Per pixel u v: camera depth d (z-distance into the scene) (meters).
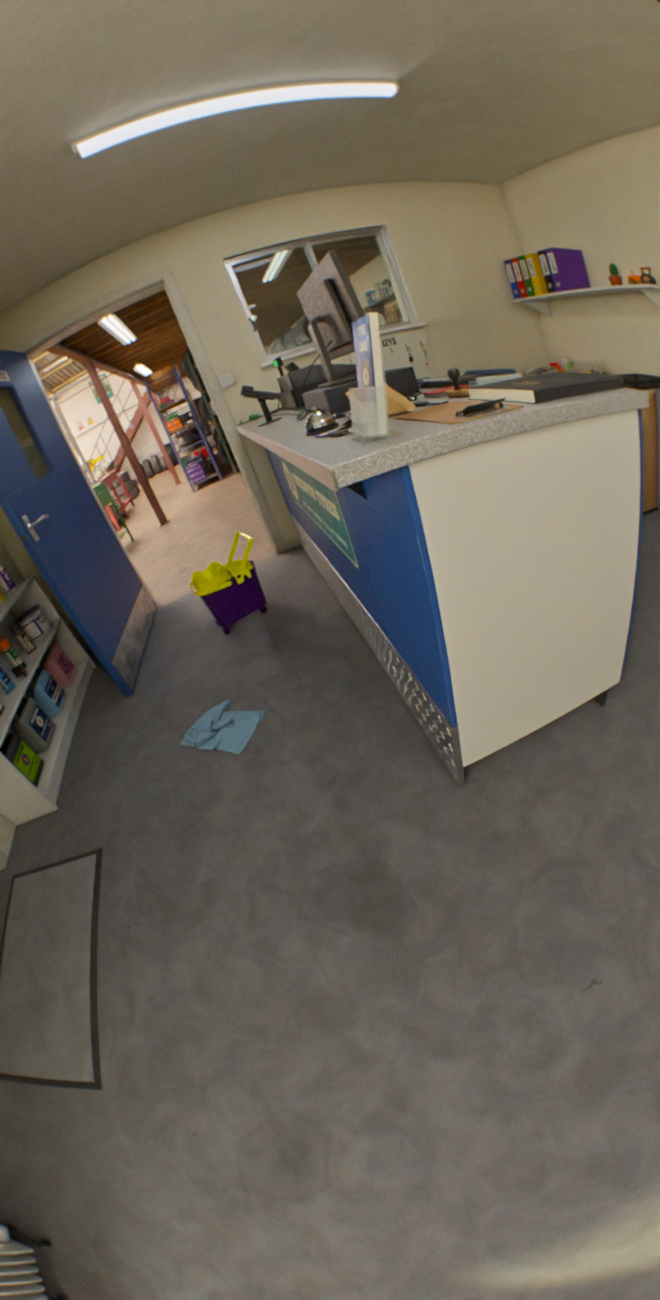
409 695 1.394
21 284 1.309
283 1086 0.675
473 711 1.007
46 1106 0.629
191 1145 0.560
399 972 0.840
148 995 0.926
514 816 1.052
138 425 10.882
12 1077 0.696
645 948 0.651
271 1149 0.543
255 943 0.998
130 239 1.455
